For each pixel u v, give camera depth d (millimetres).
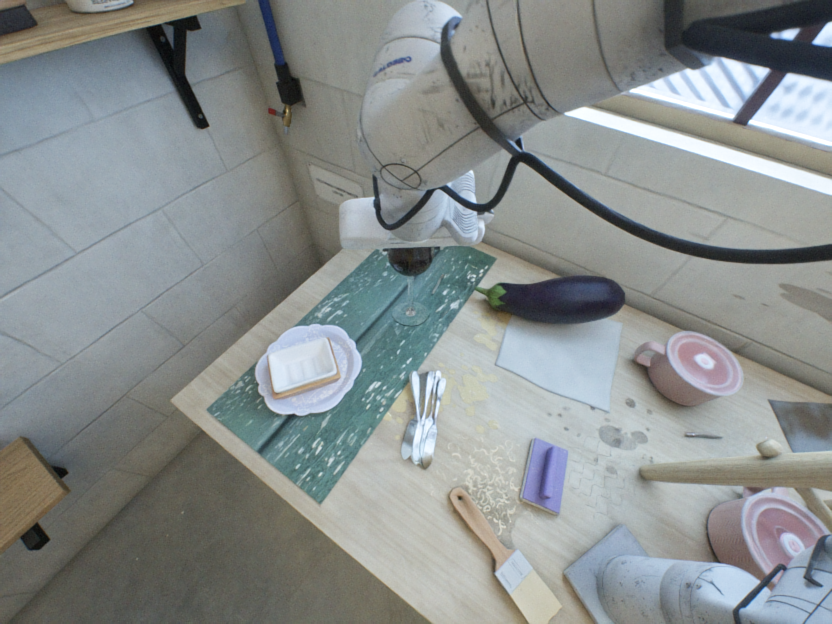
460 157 183
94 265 790
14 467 710
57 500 687
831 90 449
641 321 738
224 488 1264
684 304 705
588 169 620
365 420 584
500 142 168
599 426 594
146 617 1036
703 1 91
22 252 668
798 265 541
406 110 161
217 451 1342
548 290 651
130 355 973
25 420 810
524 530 496
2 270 654
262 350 660
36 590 1048
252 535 1180
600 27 107
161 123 773
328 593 1093
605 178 614
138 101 717
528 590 442
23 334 731
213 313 1165
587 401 620
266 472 530
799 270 545
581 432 586
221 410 584
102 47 630
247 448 550
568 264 798
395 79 172
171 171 841
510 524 500
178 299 1024
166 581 1092
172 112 782
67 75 608
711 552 485
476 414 599
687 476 459
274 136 1045
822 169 492
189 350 1149
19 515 659
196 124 832
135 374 1015
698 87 524
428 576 459
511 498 521
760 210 519
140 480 1225
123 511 1204
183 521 1195
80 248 751
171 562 1123
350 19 661
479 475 538
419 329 701
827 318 571
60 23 486
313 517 496
